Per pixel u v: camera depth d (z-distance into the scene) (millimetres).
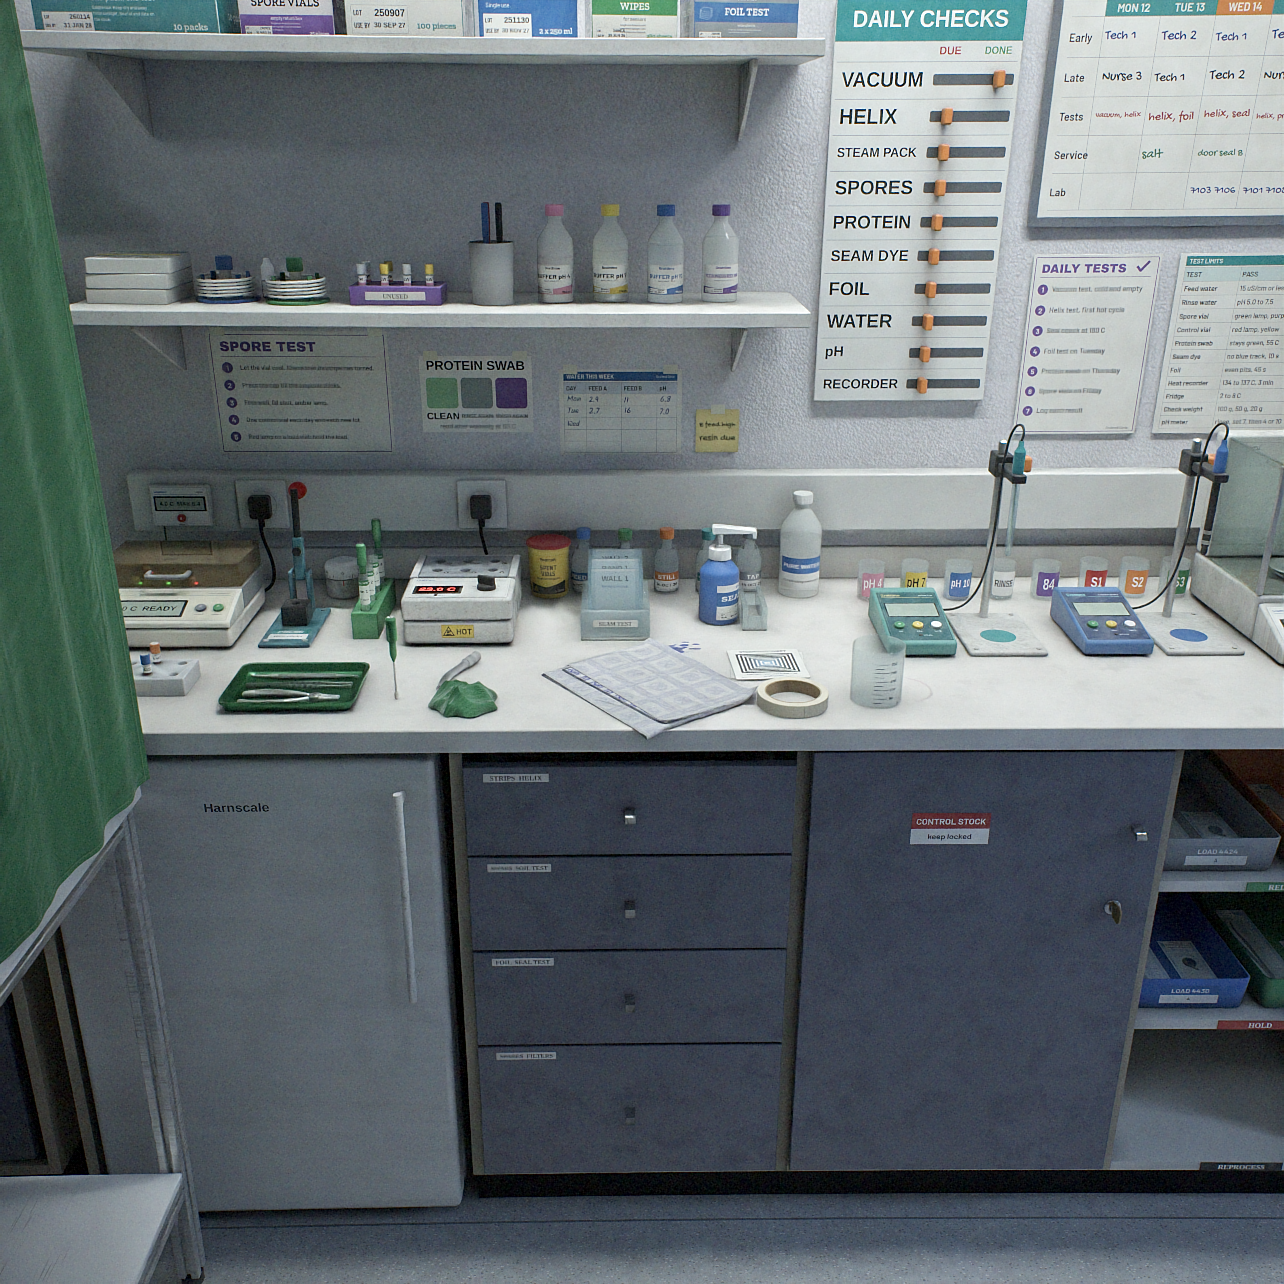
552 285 1919
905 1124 1959
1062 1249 2003
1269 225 2059
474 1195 2095
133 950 1710
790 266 2068
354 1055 1901
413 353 2110
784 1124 1979
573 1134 1955
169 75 1947
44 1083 1974
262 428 2150
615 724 1701
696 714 1716
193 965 1835
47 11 1744
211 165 1995
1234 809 1992
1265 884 1860
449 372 2119
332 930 1817
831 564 2247
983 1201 2089
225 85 1953
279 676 1830
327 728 1688
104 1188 1821
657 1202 2082
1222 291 2092
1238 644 1973
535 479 2149
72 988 1851
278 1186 1994
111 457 2168
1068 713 1738
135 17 1737
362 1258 1981
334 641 1974
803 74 1961
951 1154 1983
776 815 1748
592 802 1735
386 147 1989
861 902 1804
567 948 1825
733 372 2131
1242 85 1970
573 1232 2026
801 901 1825
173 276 1897
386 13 1726
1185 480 1981
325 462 2178
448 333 2099
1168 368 2138
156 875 1776
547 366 2122
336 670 1853
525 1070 1907
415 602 1921
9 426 1284
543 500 2163
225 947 1824
